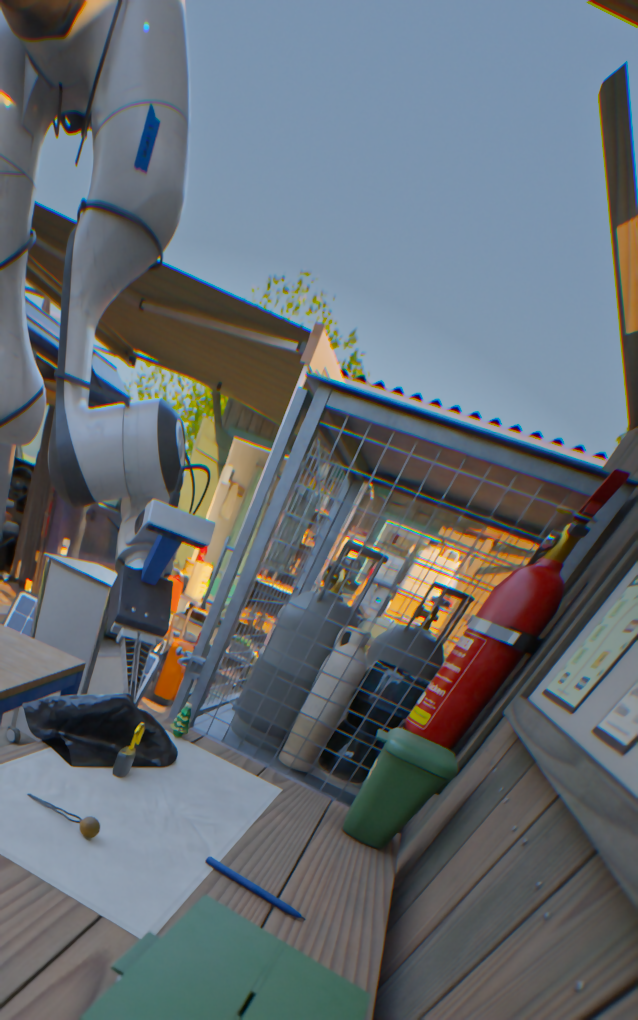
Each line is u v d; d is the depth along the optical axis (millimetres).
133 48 552
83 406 719
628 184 1302
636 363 1411
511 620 927
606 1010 312
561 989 352
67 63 598
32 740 3129
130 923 542
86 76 592
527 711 711
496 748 877
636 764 395
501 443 1036
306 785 1473
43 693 1020
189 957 385
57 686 1066
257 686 1540
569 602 918
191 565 4856
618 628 598
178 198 616
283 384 3366
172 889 615
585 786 421
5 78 621
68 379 701
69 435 716
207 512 6880
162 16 545
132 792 780
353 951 636
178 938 398
